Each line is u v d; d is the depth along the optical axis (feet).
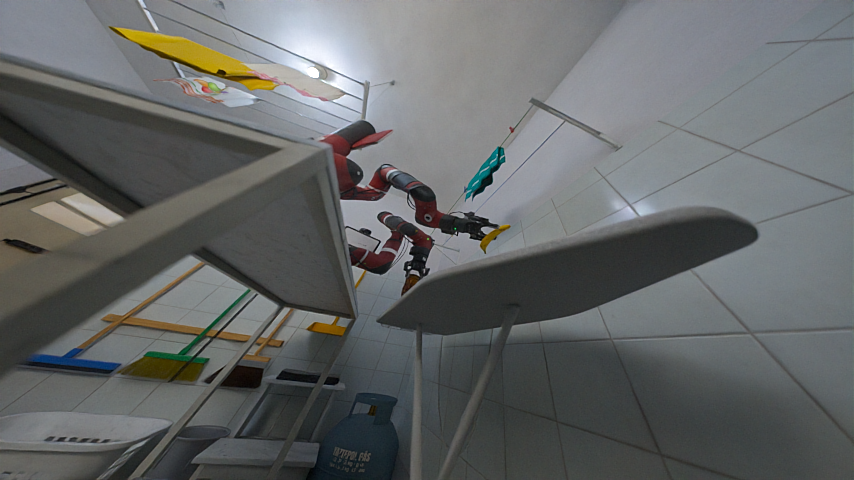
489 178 2.941
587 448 1.281
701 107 1.635
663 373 1.142
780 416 0.807
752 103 1.353
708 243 0.669
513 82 4.846
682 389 1.056
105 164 0.952
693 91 1.762
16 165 4.531
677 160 1.609
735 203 1.203
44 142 0.879
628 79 2.613
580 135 2.991
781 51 1.345
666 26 2.445
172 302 3.941
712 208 0.607
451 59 4.635
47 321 0.278
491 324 2.170
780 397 0.825
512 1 3.808
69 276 0.291
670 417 1.048
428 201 2.405
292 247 1.483
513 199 4.037
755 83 1.390
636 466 1.073
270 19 4.459
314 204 0.887
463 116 5.639
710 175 1.374
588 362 1.502
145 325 3.554
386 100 5.548
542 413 1.624
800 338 0.844
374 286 5.626
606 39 3.687
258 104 6.105
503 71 4.696
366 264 3.601
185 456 2.537
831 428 0.721
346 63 4.957
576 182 2.571
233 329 3.995
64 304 0.287
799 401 0.789
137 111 0.609
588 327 1.618
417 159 7.019
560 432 1.453
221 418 3.238
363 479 2.595
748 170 1.220
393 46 4.575
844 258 0.841
